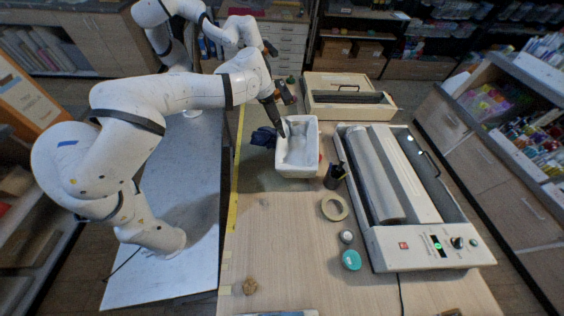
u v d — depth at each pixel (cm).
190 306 123.8
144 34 242.5
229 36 76.4
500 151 153.8
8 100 100.2
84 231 147.2
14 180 112.7
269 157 90.5
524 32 268.5
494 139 158.8
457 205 70.4
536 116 144.0
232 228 69.5
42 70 251.7
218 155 105.7
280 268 62.7
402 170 77.2
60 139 31.8
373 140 91.7
